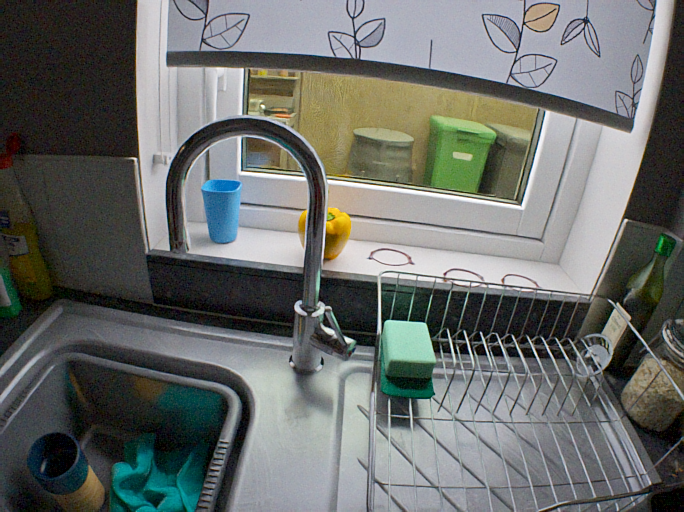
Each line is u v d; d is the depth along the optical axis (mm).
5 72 444
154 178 572
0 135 495
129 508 417
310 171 411
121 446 524
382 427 473
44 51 434
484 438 464
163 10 482
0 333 482
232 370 524
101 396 519
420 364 490
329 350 496
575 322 611
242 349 568
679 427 437
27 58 437
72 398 503
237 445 564
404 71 473
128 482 441
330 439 443
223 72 579
